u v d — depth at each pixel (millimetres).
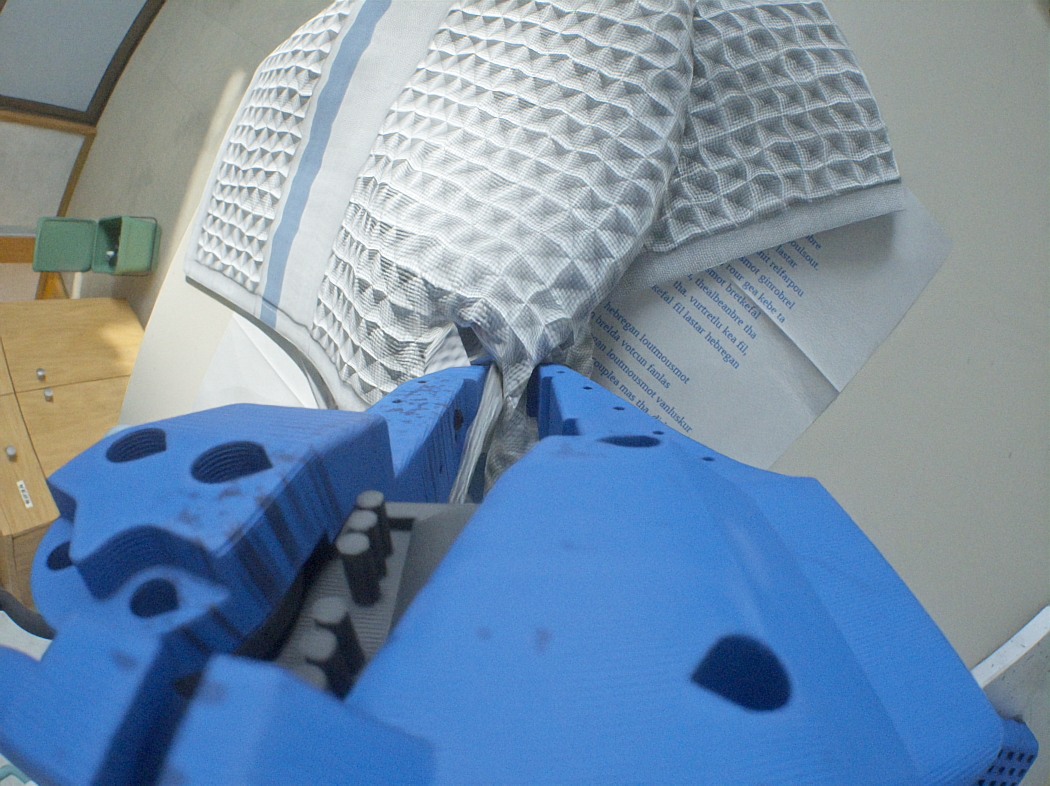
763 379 116
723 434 120
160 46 1247
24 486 647
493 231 95
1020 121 75
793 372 113
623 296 123
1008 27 66
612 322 124
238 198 148
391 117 119
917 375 103
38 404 795
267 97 134
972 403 98
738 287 114
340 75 122
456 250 92
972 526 101
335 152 130
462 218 96
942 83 84
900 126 92
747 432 118
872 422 108
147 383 185
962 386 98
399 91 119
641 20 87
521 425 96
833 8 90
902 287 101
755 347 115
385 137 120
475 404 87
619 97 93
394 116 119
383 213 105
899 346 103
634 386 125
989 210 87
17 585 616
